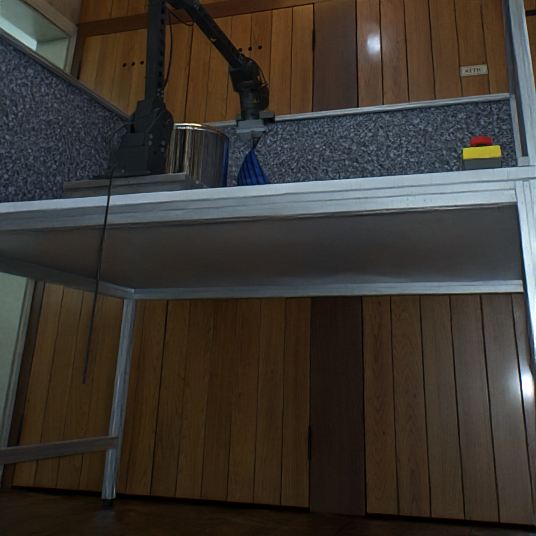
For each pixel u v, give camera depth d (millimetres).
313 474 2395
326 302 2617
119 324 2844
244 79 2040
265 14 3242
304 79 3036
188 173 1796
